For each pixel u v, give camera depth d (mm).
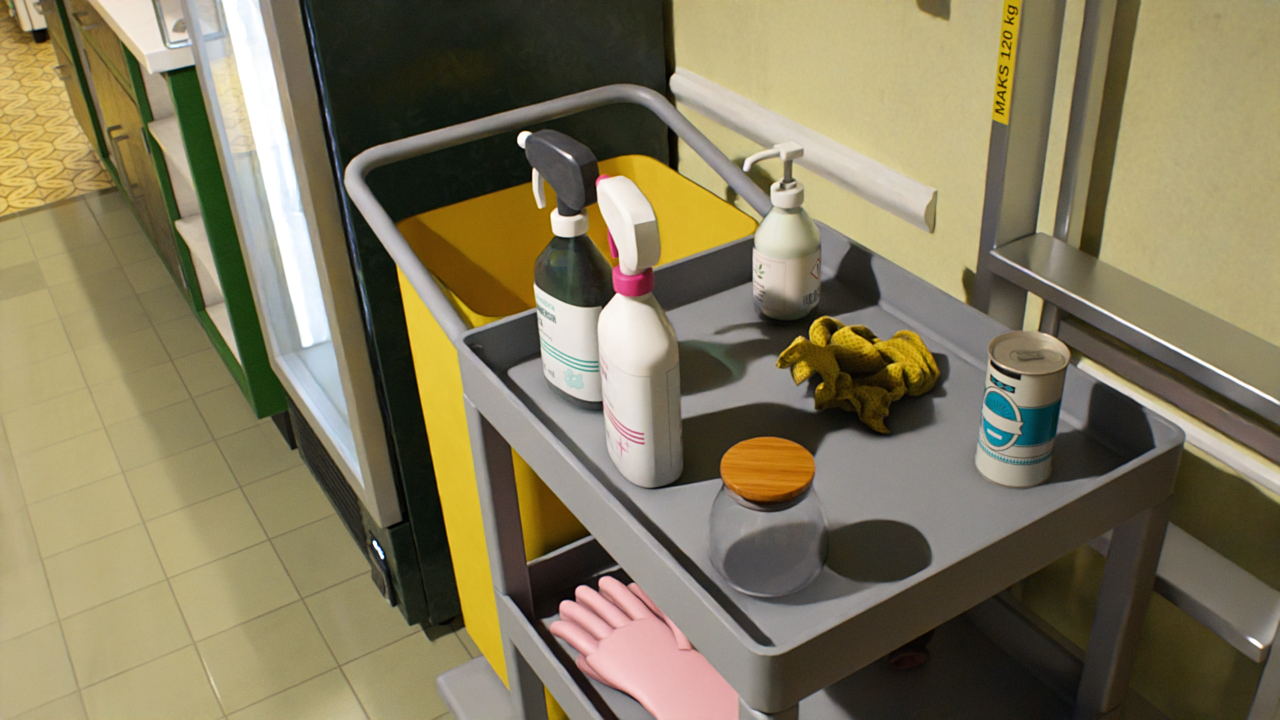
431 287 1303
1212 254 1140
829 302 1363
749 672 875
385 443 1884
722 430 1170
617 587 1402
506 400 1145
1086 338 1266
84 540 2406
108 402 2822
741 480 937
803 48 1575
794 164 1677
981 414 1077
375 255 1728
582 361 1169
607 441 1140
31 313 3201
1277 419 988
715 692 1288
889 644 927
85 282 3333
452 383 1442
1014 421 1040
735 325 1331
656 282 1342
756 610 966
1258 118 1052
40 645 2165
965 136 1373
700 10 1752
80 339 3073
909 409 1184
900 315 1328
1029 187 1211
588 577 1488
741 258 1394
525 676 1470
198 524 2432
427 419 1597
